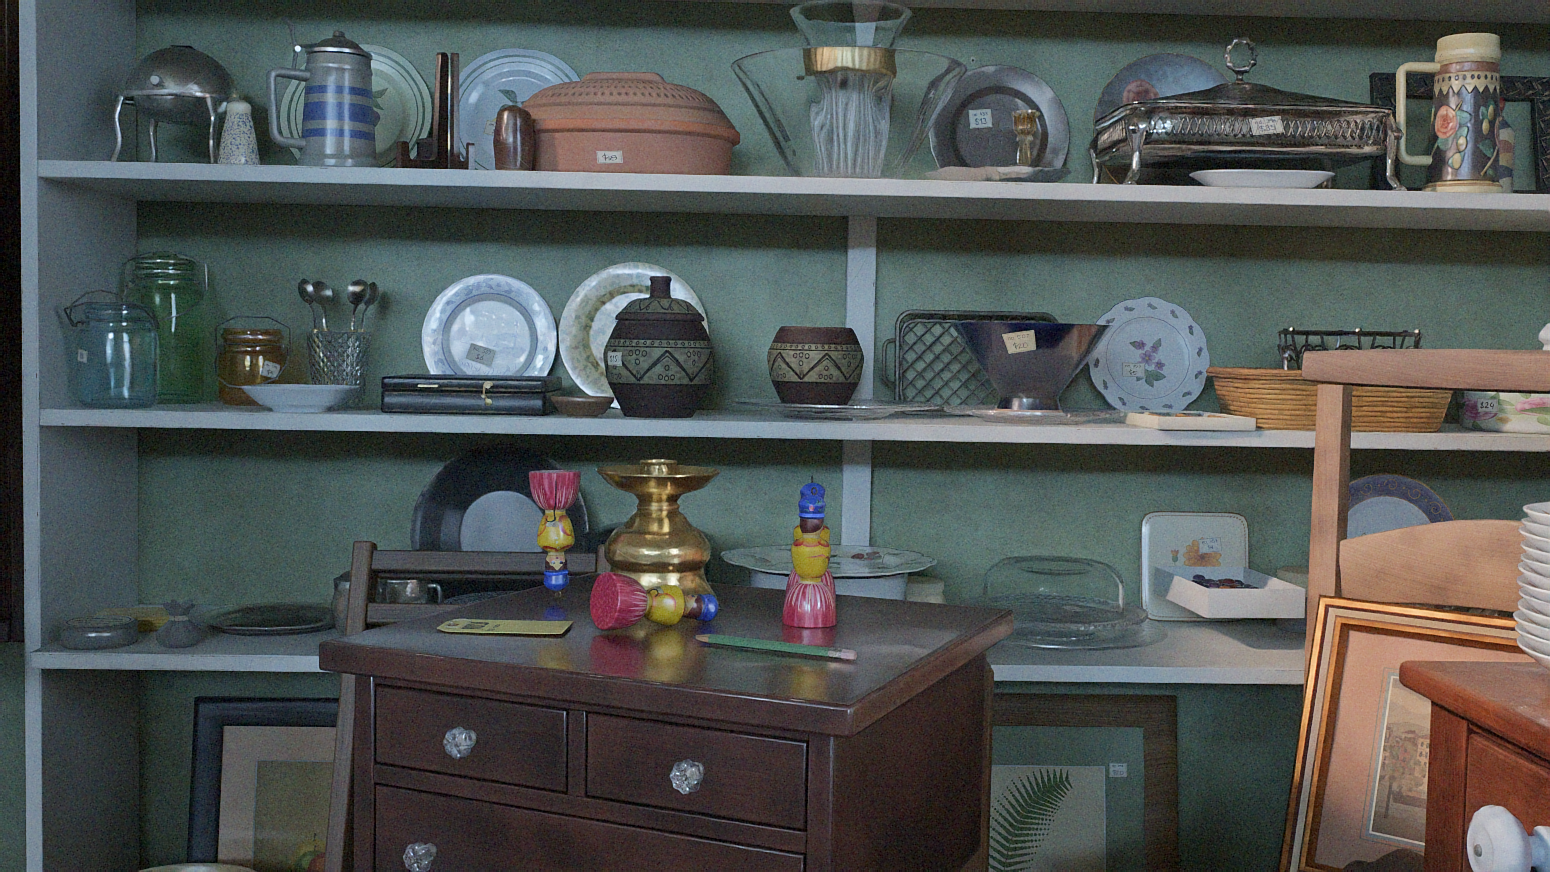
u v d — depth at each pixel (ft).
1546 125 6.666
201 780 6.618
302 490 6.685
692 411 5.983
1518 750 2.871
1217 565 6.760
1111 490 6.791
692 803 3.345
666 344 5.818
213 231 6.609
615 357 5.868
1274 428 5.944
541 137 5.815
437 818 3.625
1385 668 4.756
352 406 6.393
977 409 6.683
